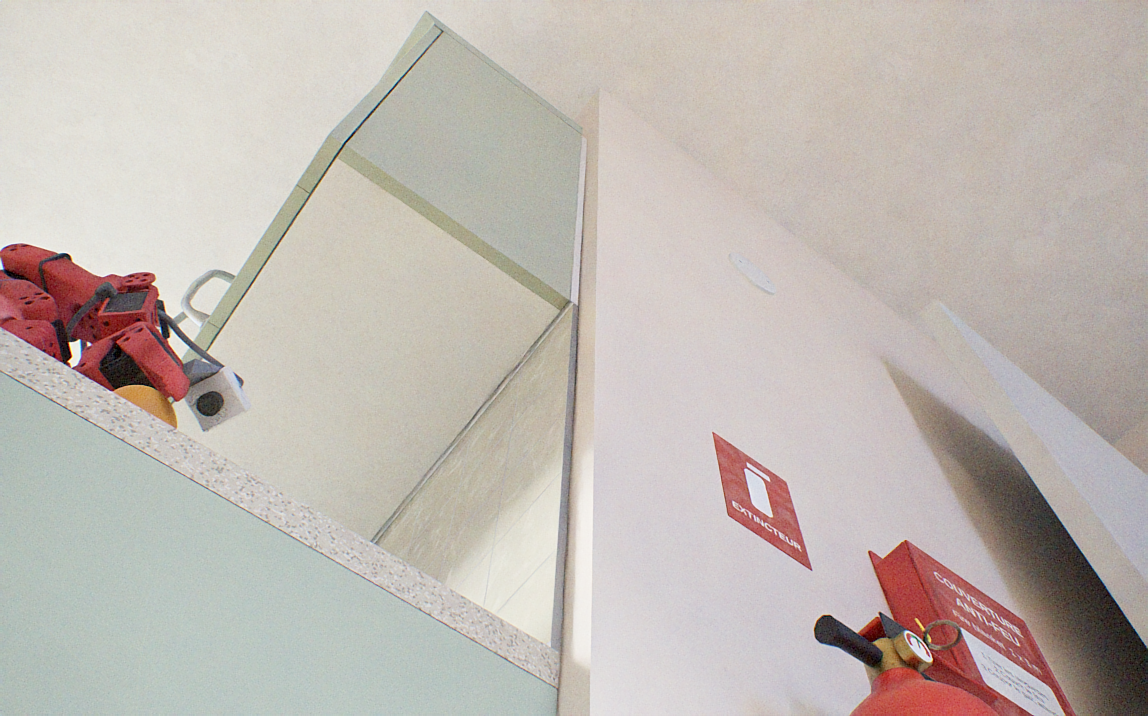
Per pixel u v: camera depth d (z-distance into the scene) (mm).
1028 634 1008
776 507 965
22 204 2204
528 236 1196
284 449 1220
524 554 779
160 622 470
